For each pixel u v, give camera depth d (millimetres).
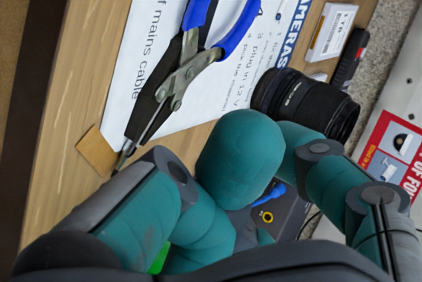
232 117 131
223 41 357
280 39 476
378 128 749
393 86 725
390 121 737
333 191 143
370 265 66
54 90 261
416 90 708
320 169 152
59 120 276
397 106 728
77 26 251
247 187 133
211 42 371
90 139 306
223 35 381
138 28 293
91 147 311
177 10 316
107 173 343
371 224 122
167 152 129
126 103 320
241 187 132
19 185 283
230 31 363
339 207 139
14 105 271
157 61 326
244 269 64
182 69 328
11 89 278
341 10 559
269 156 128
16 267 75
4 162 286
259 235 151
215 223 135
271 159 129
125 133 333
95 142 312
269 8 424
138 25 291
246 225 147
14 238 297
